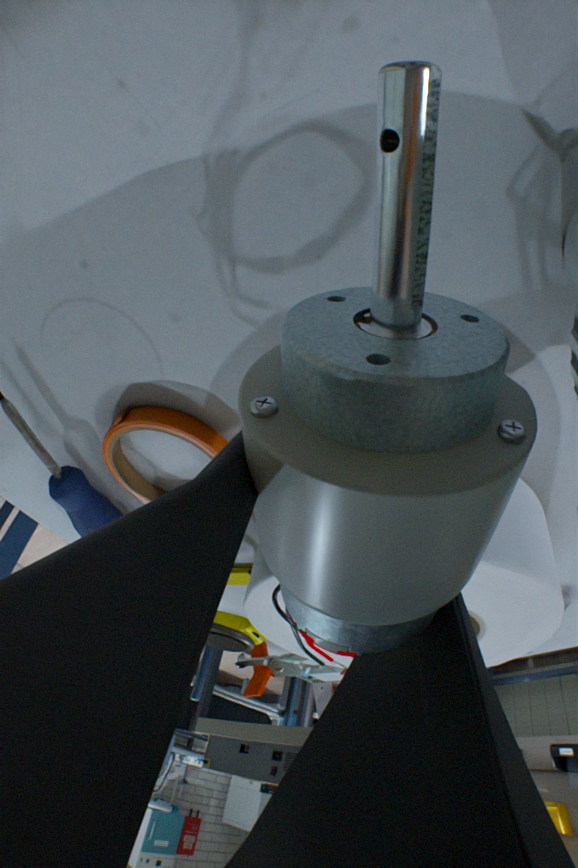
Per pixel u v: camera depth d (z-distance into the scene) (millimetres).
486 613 164
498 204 104
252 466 52
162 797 2921
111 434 192
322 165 107
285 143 104
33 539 2189
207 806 3150
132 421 183
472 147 95
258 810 2959
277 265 132
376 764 62
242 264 134
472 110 88
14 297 157
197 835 2922
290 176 111
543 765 1701
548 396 145
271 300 142
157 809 2723
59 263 143
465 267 120
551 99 82
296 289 137
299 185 112
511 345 135
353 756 66
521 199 101
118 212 126
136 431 203
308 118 98
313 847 58
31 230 134
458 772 51
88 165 115
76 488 218
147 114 102
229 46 87
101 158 113
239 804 3103
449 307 51
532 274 116
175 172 114
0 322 168
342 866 53
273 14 81
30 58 94
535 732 1898
